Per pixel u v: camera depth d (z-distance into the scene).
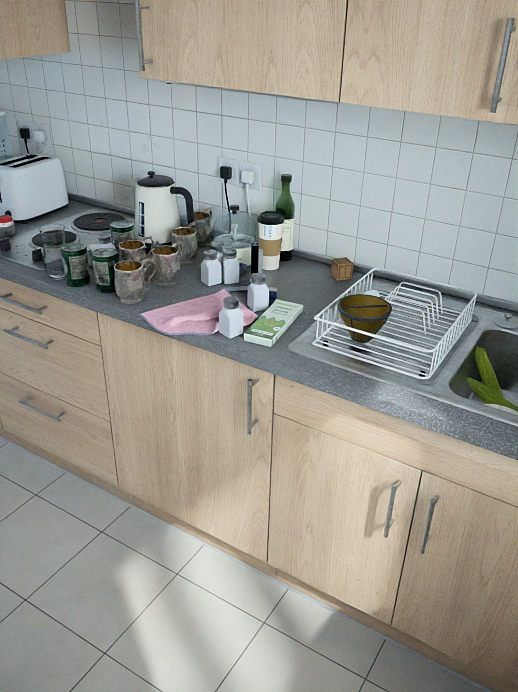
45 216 2.336
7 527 2.213
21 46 2.049
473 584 1.517
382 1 1.307
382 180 1.814
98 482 2.365
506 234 1.694
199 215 2.121
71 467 2.423
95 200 2.446
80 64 2.219
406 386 1.414
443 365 1.509
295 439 1.627
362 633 1.888
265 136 1.954
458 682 1.762
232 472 1.819
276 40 1.464
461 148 1.662
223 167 2.046
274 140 1.943
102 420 2.058
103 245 1.911
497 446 1.277
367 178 1.836
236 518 1.902
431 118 1.670
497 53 1.237
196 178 2.163
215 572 2.069
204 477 1.899
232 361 1.628
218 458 1.826
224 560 2.112
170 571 2.068
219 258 1.877
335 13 1.368
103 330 1.855
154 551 2.138
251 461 1.755
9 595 1.972
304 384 1.479
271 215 1.898
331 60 1.416
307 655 1.823
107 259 1.741
